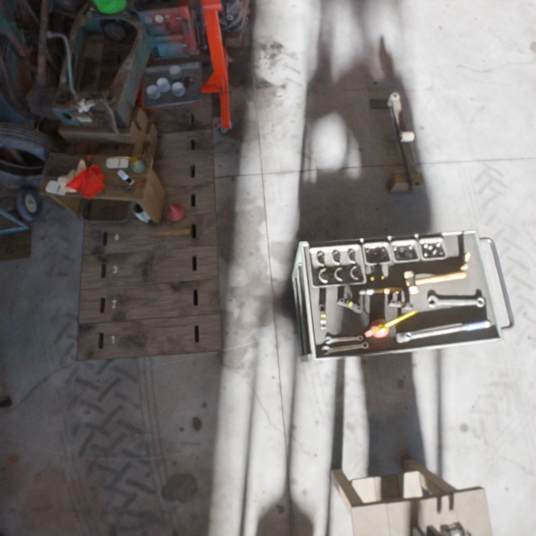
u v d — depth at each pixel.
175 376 2.327
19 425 2.229
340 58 3.083
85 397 2.285
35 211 2.597
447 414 2.250
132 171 2.238
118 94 2.150
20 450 2.184
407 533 1.381
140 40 2.245
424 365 2.341
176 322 2.429
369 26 3.200
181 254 2.567
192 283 2.506
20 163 2.657
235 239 2.597
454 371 2.327
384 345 1.584
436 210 2.661
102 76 3.041
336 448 2.199
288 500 2.113
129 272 2.530
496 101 2.960
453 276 1.648
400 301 1.587
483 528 1.380
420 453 2.184
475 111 2.926
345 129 2.865
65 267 2.540
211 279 2.515
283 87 2.987
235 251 2.571
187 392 2.298
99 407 2.268
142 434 2.222
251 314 2.443
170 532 2.058
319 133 2.854
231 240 2.595
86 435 2.217
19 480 2.132
